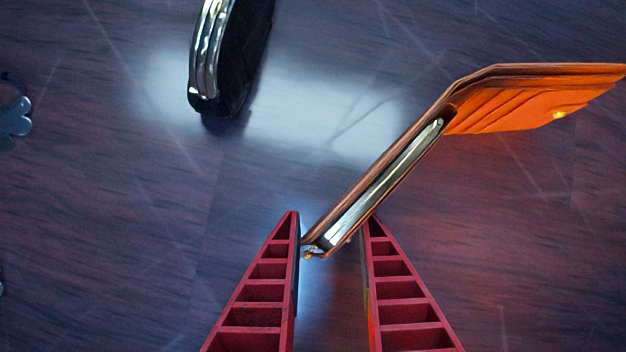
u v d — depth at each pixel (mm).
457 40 306
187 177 276
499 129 285
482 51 306
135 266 265
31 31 285
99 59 285
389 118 292
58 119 276
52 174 270
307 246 238
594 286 284
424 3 309
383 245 185
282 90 290
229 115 264
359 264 275
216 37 208
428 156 290
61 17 288
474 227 284
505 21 312
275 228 193
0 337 248
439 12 308
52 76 280
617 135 305
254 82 289
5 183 266
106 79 283
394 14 305
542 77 193
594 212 293
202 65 215
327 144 286
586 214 292
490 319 275
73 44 285
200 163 278
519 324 276
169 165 277
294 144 285
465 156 292
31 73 279
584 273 285
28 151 271
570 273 284
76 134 275
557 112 240
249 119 285
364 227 191
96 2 292
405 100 295
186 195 274
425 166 288
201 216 273
